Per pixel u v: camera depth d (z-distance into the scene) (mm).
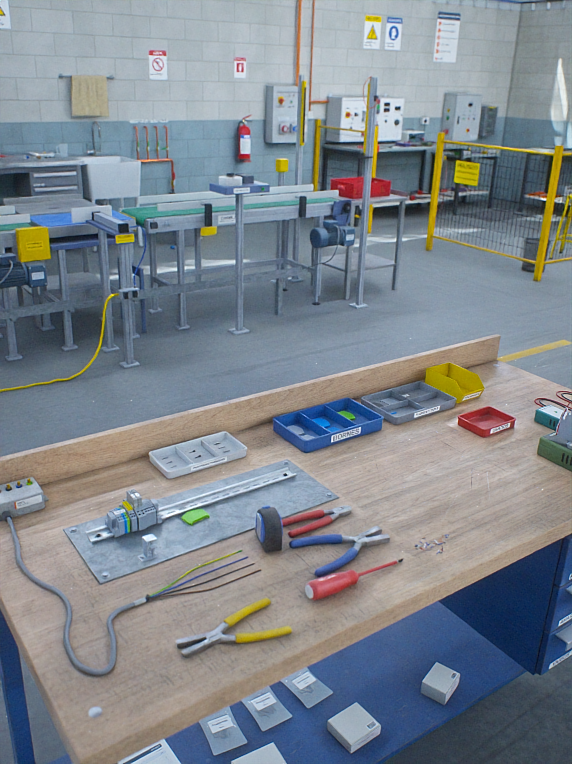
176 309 5619
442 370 2076
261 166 8678
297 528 1387
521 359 4820
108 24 7157
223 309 5652
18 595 1207
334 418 1830
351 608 1199
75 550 1323
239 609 1190
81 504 1463
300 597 1221
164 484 1542
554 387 2087
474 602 1840
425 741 2030
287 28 8261
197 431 1710
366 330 5281
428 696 1936
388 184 5964
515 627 1739
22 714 1636
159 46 7512
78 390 4164
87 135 7405
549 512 1482
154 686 1037
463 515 1463
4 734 2013
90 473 1575
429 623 2197
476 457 1689
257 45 8124
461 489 1556
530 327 5448
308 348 4903
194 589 1233
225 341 4985
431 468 1636
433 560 1325
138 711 996
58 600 1198
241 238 4906
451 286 6456
